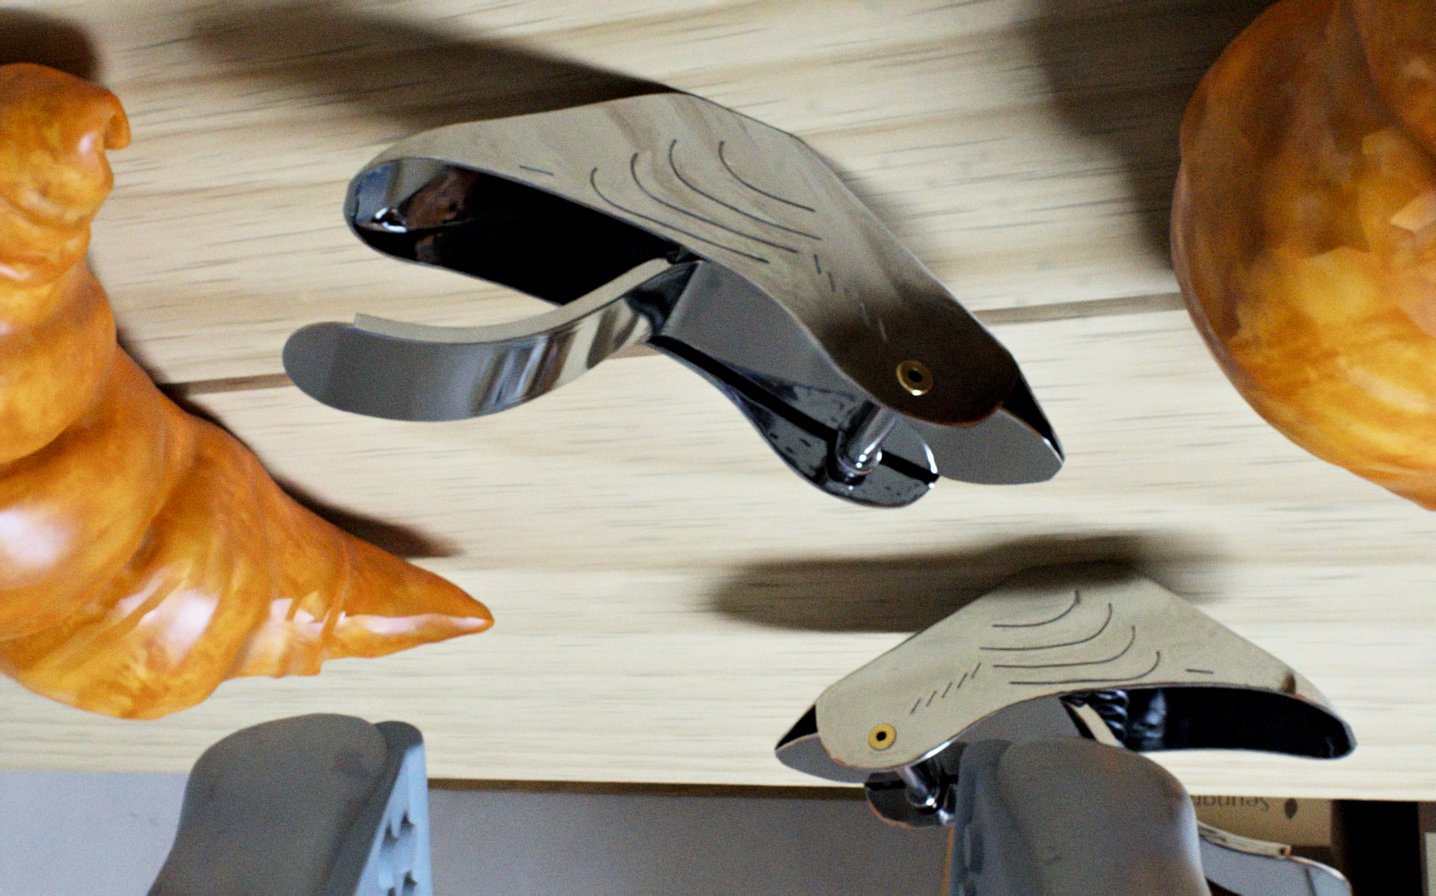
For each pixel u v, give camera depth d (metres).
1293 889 0.237
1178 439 0.247
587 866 2.181
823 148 0.217
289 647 0.291
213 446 0.284
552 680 0.344
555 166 0.200
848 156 0.217
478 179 0.208
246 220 0.251
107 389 0.262
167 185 0.249
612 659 0.332
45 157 0.216
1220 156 0.166
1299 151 0.159
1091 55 0.197
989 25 0.197
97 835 1.942
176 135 0.240
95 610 0.268
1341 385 0.165
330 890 0.090
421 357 0.185
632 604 0.314
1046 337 0.236
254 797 0.096
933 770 0.281
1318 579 0.266
